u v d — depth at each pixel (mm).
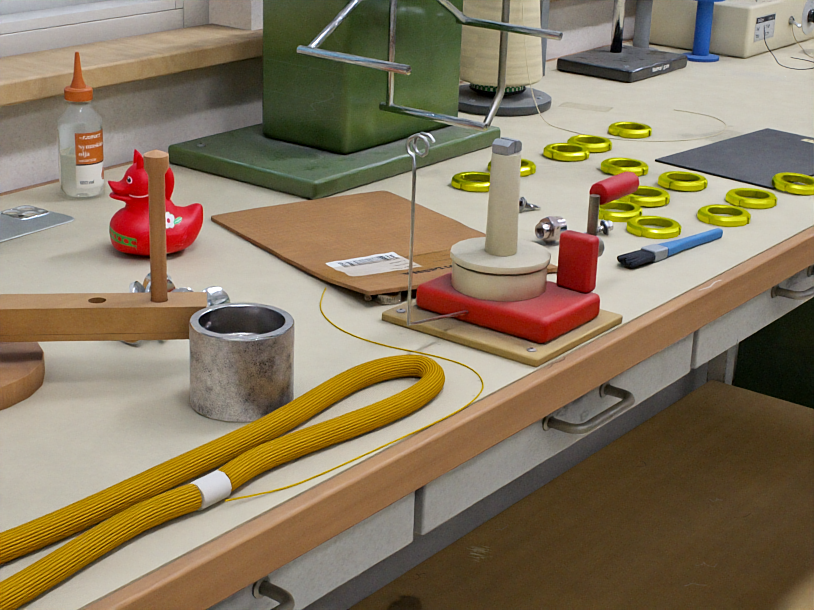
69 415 1078
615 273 1418
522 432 1344
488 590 2290
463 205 1611
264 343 1061
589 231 1278
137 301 1122
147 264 1394
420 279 1346
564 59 2299
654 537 2464
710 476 2681
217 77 1827
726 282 1411
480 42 2001
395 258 1418
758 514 2552
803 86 2268
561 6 2409
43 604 843
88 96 1553
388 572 2394
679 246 1477
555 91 2171
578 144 1846
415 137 1140
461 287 1259
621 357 1273
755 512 2558
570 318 1238
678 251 1478
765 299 1723
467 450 1108
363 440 1057
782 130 1992
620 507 2558
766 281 1488
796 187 1694
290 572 1114
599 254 1281
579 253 1261
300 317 1279
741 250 1498
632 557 2400
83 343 1207
